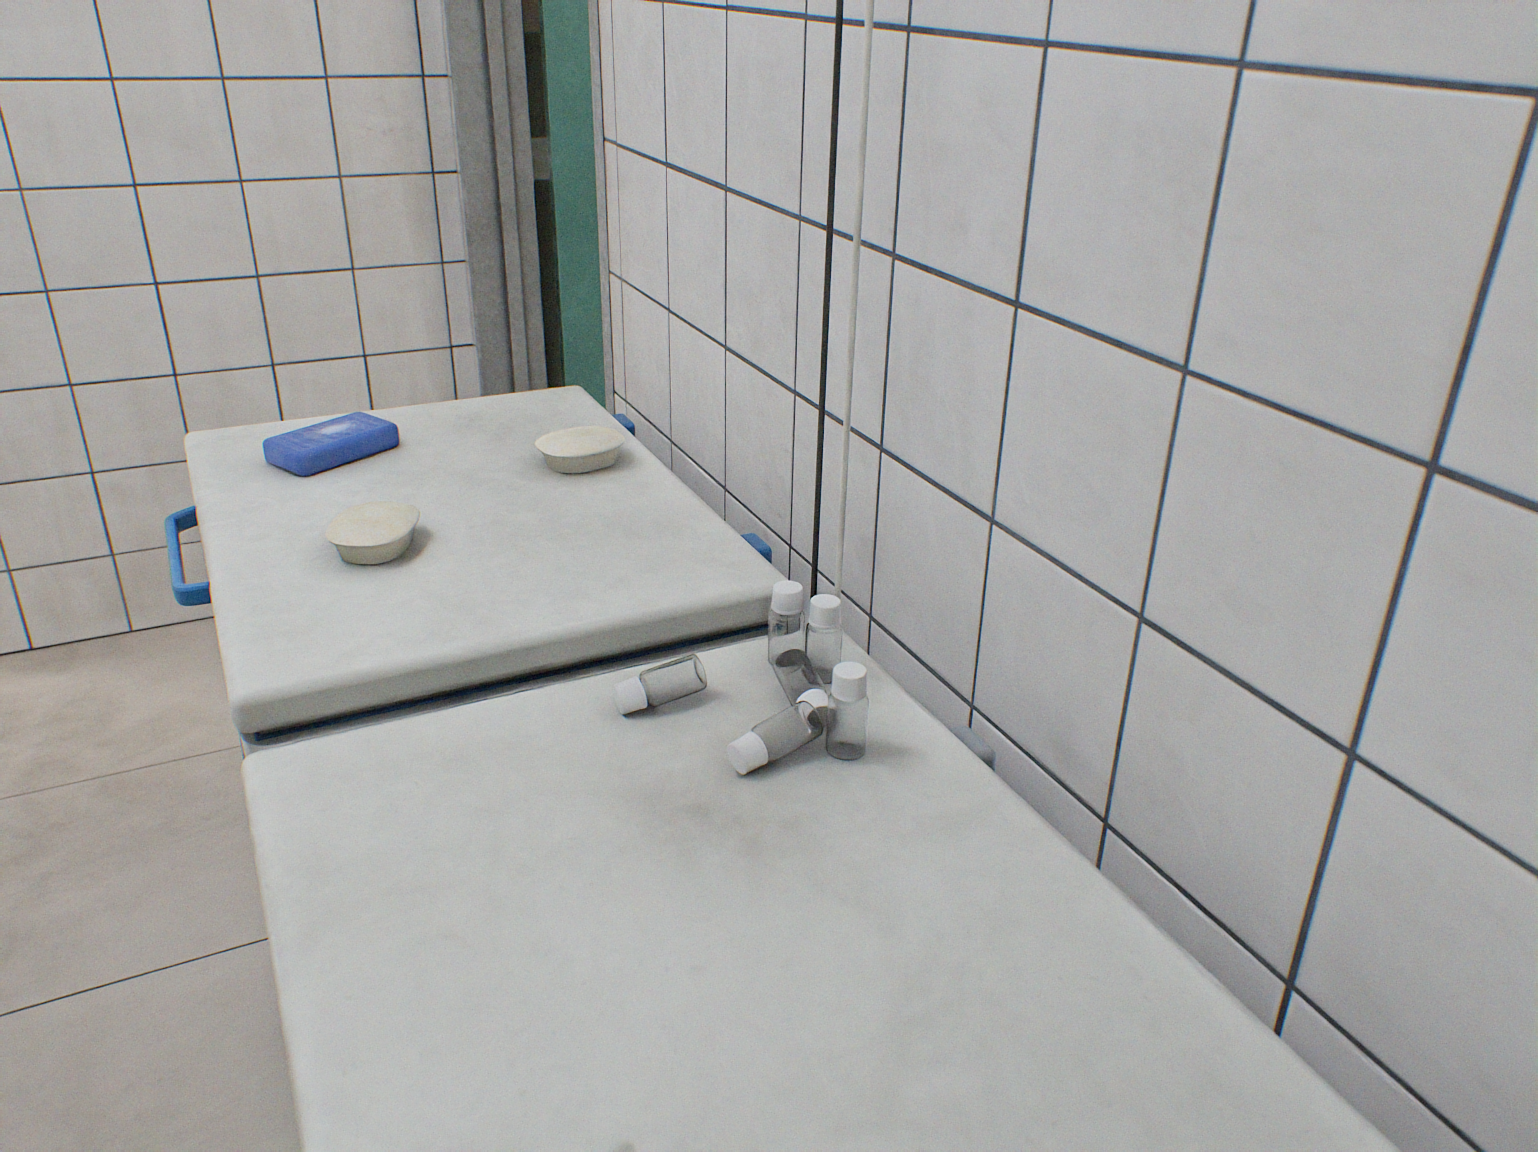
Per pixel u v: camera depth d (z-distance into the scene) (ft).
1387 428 2.443
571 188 9.377
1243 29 2.593
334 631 4.158
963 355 3.708
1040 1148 2.409
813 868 3.122
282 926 2.917
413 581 4.495
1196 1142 2.431
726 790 3.405
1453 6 2.183
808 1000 2.731
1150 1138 2.436
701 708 3.772
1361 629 2.582
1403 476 2.429
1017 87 3.266
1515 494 2.240
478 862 3.123
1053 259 3.258
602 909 2.976
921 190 3.755
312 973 2.782
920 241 3.809
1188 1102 2.514
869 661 4.046
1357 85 2.376
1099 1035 2.661
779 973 2.800
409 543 4.737
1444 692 2.434
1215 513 2.893
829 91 4.145
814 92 4.237
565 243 9.534
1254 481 2.769
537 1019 2.672
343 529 4.580
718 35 4.841
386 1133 2.415
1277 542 2.741
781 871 3.110
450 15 8.600
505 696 3.827
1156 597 3.127
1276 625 2.787
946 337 3.773
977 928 2.942
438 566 4.608
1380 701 2.573
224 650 4.061
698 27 4.993
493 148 9.079
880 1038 2.640
